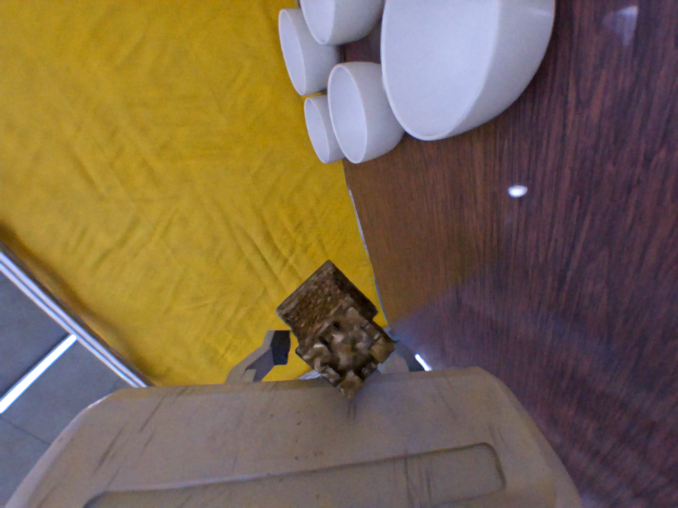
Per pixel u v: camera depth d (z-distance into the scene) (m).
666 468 0.175
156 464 0.071
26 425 1.240
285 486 0.072
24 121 0.310
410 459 0.084
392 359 0.134
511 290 0.252
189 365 0.548
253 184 0.480
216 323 0.542
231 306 0.550
